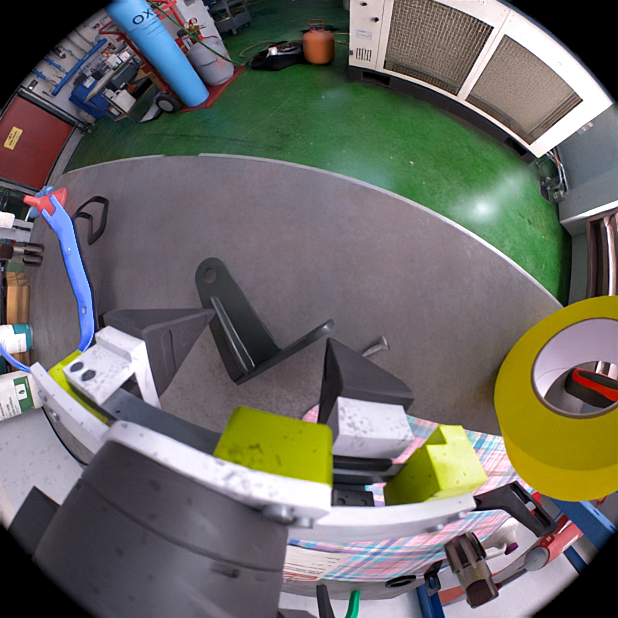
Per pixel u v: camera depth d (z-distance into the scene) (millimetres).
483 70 340
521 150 734
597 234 438
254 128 959
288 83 915
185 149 1009
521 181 793
